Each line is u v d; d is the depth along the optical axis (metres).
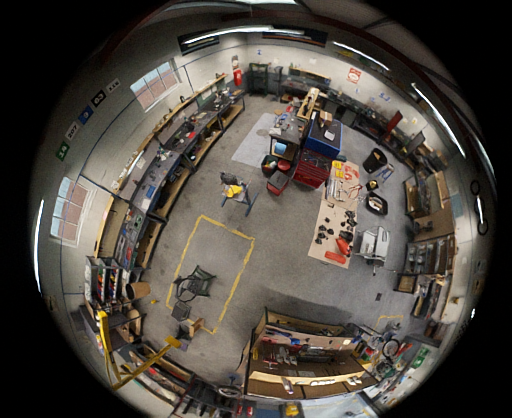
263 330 1.630
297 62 2.766
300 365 1.276
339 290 2.573
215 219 3.042
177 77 1.704
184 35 0.752
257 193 3.217
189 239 2.906
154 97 1.586
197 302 2.498
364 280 2.601
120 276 2.027
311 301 2.529
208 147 3.398
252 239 2.925
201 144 3.417
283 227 2.998
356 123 3.843
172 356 1.869
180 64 1.414
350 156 3.615
